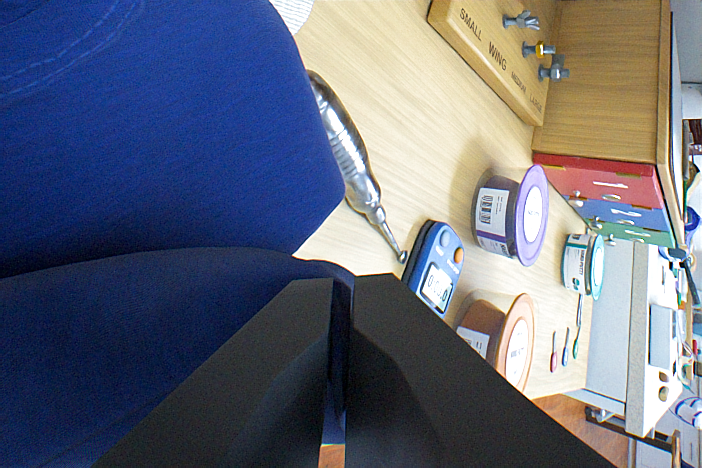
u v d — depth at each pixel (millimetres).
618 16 632
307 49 251
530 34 515
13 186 125
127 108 147
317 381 77
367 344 77
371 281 97
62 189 133
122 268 105
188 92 164
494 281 467
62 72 131
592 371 846
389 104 316
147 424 57
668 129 532
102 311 97
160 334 93
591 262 653
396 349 75
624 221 727
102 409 89
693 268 1963
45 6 128
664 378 1014
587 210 728
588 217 773
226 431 56
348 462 78
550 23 663
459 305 400
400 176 326
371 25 301
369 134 297
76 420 89
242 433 57
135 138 150
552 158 562
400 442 68
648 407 831
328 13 266
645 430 784
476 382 68
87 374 91
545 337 610
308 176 199
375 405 74
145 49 150
